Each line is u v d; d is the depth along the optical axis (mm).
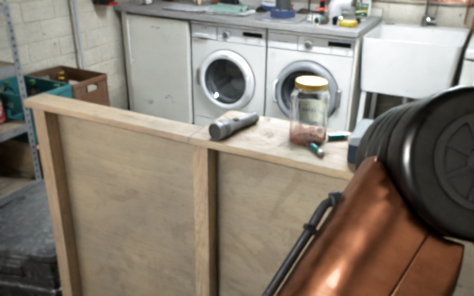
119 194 1451
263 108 3516
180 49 3614
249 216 1261
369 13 3378
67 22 3353
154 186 1375
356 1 3528
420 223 290
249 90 3461
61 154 1489
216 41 3489
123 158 1390
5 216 2035
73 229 1603
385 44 2953
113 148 1393
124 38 3845
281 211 1209
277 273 327
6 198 2695
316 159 1081
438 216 282
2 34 2940
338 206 320
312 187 1144
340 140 1182
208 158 1202
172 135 1207
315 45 3167
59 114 1440
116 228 1512
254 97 3514
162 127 1236
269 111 3500
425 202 282
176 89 3764
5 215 2042
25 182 2828
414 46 2886
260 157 1113
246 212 1260
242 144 1149
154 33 3667
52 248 1824
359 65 3168
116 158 1402
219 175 1256
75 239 1622
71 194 1548
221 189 1270
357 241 290
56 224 1563
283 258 1260
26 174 2917
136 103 3997
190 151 1271
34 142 2783
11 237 1903
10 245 1857
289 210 1197
